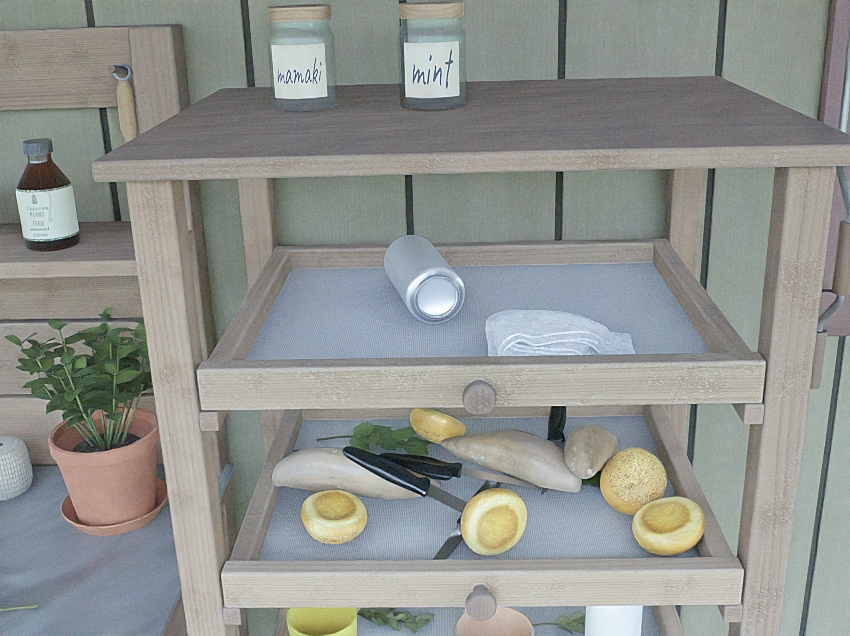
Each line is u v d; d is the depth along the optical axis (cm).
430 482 113.7
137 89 119.4
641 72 122.5
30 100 123.6
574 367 86.3
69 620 108.0
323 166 79.0
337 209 130.0
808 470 141.3
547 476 111.3
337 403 88.3
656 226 129.4
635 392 87.0
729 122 88.4
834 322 131.2
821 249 82.1
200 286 128.6
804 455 140.5
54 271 113.7
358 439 127.2
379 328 105.5
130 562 118.3
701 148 77.6
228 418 141.3
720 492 143.0
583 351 92.3
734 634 98.0
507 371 86.7
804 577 147.7
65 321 134.8
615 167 78.2
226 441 141.5
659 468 108.8
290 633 107.6
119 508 123.5
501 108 100.3
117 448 126.0
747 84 122.6
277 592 95.7
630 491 107.6
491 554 101.8
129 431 130.3
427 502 113.0
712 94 105.9
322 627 113.8
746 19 119.9
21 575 116.3
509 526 101.2
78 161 128.8
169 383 88.4
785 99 123.1
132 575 115.8
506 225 130.0
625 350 96.8
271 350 100.4
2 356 136.4
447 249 125.1
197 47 123.2
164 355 87.4
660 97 104.7
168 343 87.0
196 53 123.4
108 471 120.4
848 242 113.9
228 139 87.4
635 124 88.7
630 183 127.5
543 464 111.7
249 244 127.4
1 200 131.0
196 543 94.2
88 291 132.6
